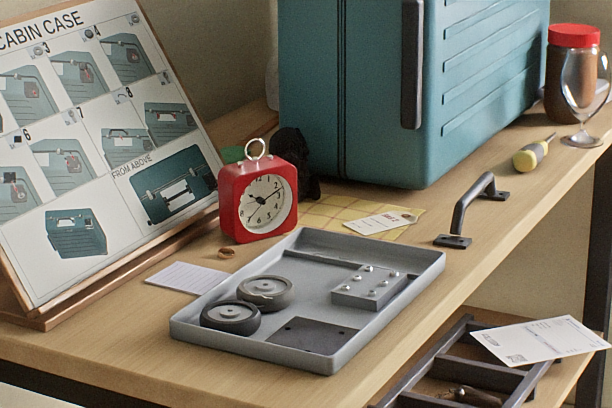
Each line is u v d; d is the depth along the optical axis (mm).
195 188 1577
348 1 1611
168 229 1506
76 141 1438
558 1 2250
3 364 1344
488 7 1749
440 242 1505
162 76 1611
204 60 2014
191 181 1576
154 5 1861
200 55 2001
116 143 1492
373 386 1206
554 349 2136
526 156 1749
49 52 1459
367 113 1648
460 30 1657
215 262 1462
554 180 1734
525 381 2023
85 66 1500
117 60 1552
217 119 2029
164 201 1520
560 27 1991
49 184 1377
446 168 1697
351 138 1671
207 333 1244
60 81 1455
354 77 1641
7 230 1302
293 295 1335
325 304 1343
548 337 2183
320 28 1642
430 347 2246
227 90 2095
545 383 2110
